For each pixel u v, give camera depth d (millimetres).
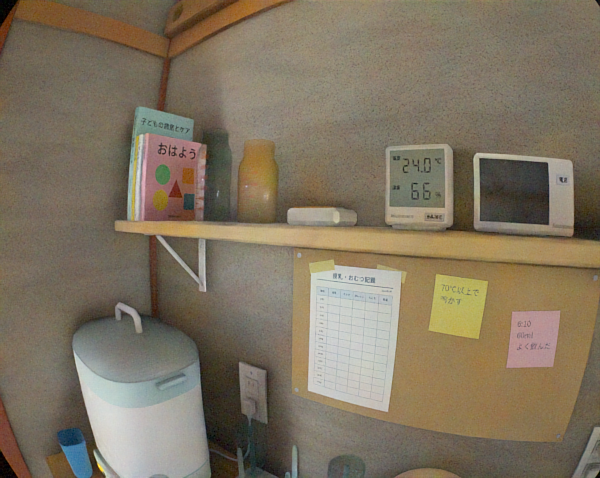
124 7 619
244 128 624
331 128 522
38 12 401
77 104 572
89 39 558
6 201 442
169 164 574
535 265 342
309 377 529
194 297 720
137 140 538
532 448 341
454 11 394
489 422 368
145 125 561
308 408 563
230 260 651
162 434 435
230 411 678
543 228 273
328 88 522
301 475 578
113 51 628
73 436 466
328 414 540
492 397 369
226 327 666
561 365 314
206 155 491
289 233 347
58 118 534
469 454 401
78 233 614
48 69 482
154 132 582
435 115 430
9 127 424
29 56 426
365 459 501
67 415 549
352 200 508
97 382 402
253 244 617
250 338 631
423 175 349
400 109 459
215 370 695
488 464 380
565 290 317
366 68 483
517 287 356
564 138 325
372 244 299
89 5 526
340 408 500
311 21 534
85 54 560
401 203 367
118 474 422
